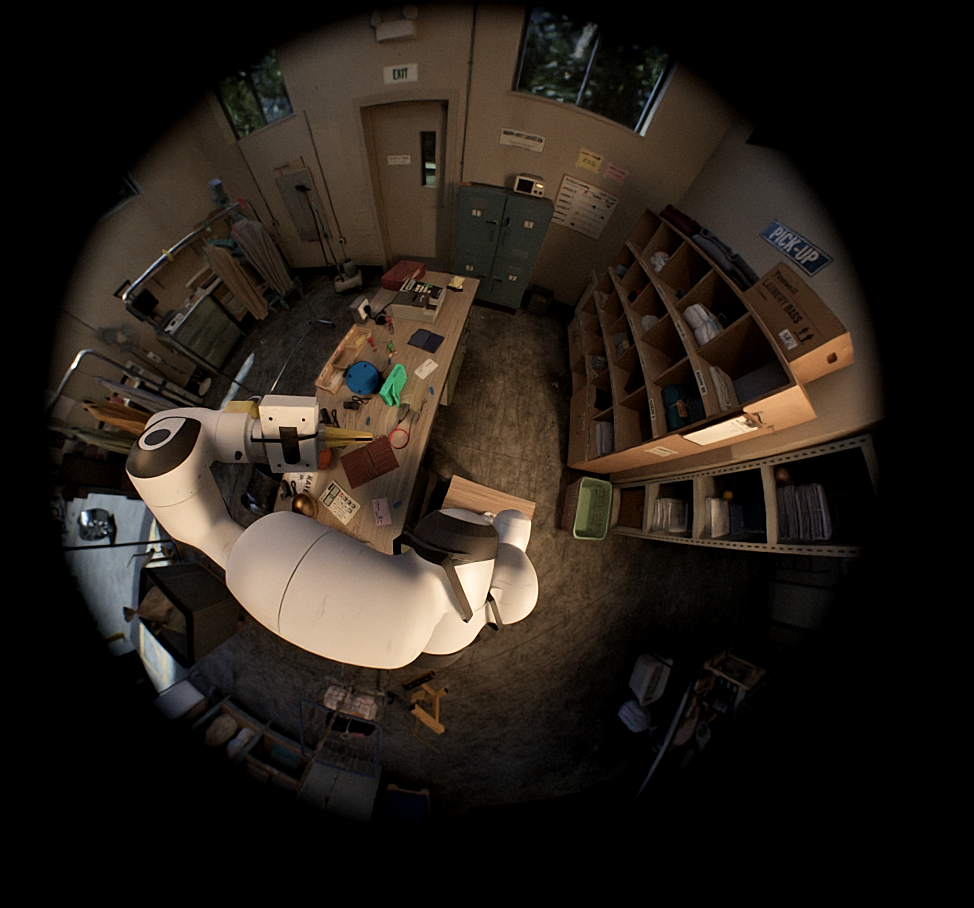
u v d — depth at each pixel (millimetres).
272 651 826
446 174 1166
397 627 94
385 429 804
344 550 127
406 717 769
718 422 485
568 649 1128
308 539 118
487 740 686
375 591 108
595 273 1735
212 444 167
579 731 678
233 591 71
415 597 118
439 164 1148
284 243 1848
